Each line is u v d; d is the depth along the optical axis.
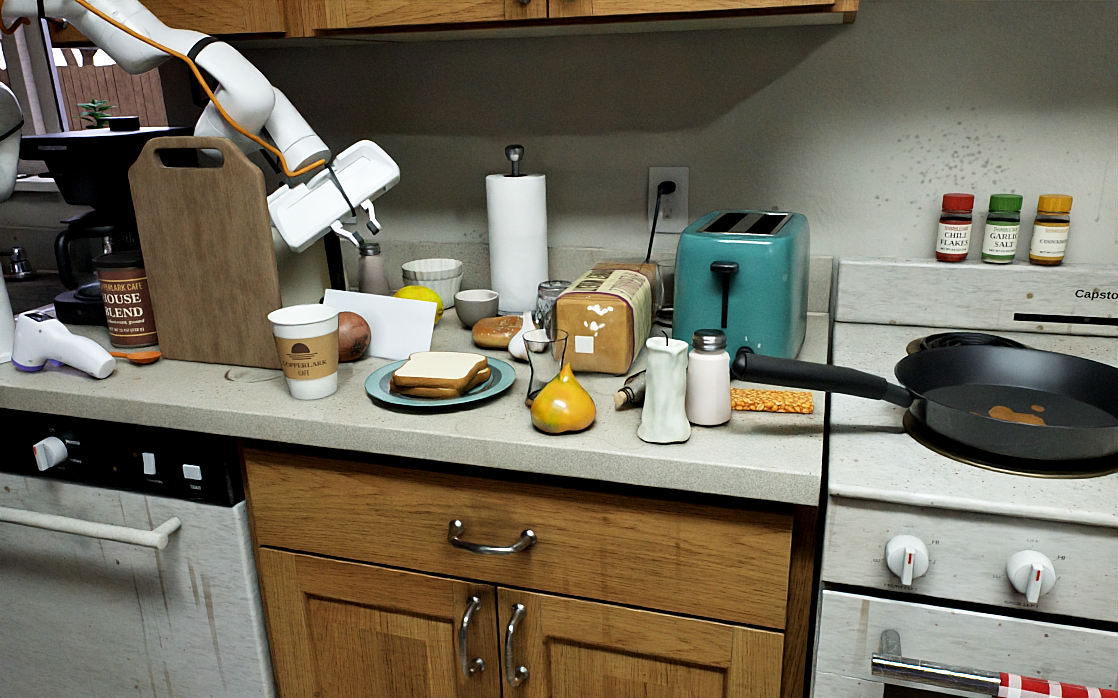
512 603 1.065
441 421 1.025
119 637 1.335
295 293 1.354
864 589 0.890
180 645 1.296
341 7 1.177
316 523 1.124
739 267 1.087
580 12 1.081
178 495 1.190
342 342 1.216
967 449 0.908
